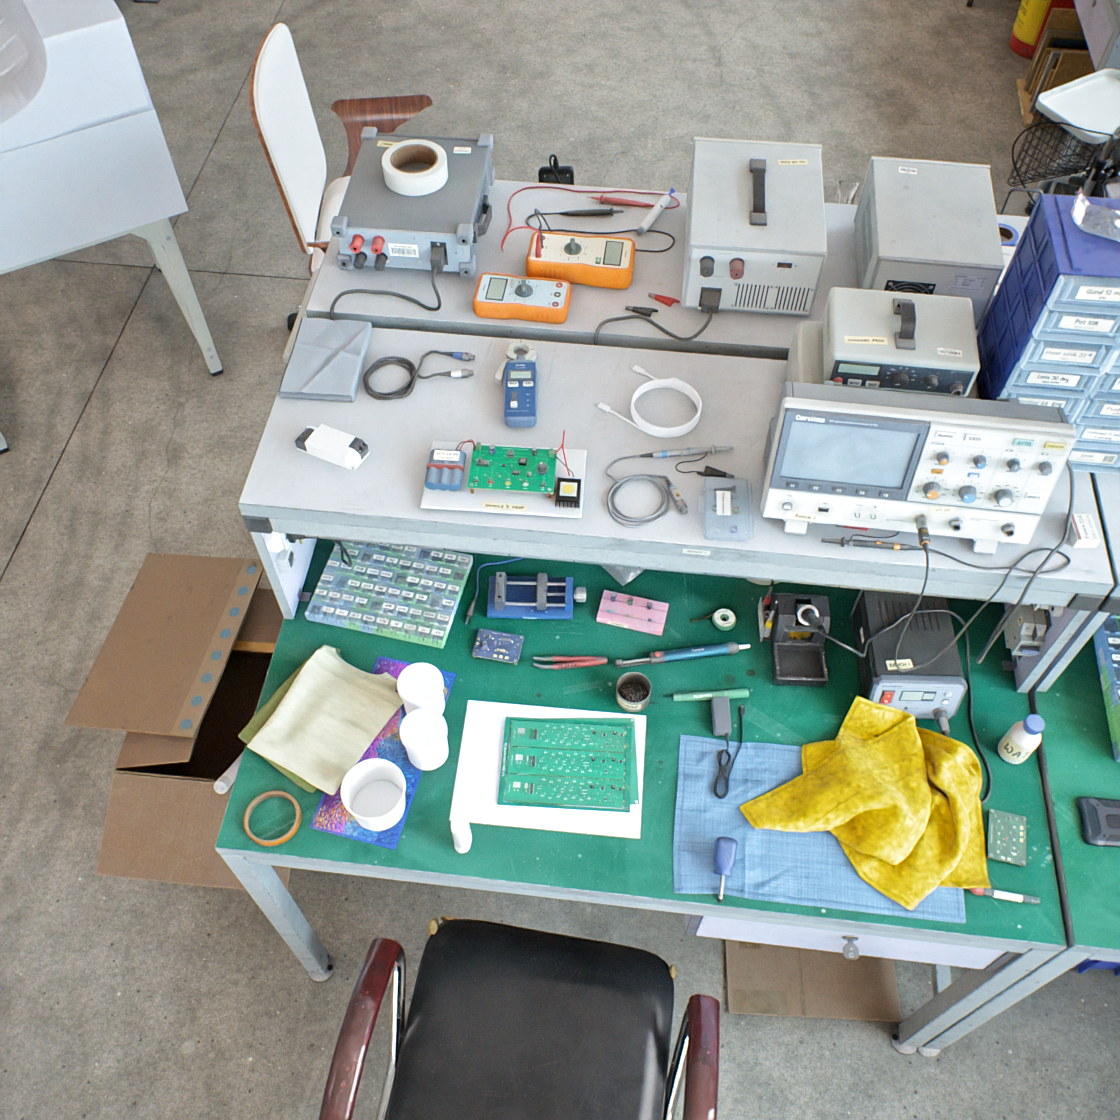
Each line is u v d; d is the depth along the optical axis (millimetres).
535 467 1610
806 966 2305
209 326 3453
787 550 1555
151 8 4565
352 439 1646
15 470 3113
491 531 1591
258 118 2590
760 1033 2236
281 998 2280
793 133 4034
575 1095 1784
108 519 3010
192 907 2390
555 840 1653
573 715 1774
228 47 4389
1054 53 3879
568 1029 1839
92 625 2812
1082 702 1773
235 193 3843
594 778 1708
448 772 1718
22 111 2487
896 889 1595
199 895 2406
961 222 1745
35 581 2892
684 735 1752
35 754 2603
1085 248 1386
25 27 2612
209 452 3149
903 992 2281
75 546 2957
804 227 1740
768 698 1791
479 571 1940
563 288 1823
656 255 1919
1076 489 1617
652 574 1935
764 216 1746
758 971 2299
